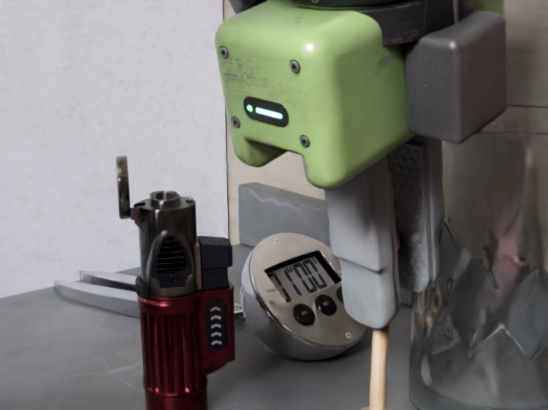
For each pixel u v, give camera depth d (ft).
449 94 0.870
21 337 1.714
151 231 1.279
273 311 1.505
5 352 1.641
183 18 2.264
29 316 1.828
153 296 1.301
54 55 2.063
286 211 2.147
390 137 0.914
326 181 0.872
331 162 0.860
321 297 1.582
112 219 2.250
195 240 1.312
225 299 1.334
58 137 2.112
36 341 1.694
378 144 0.901
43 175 2.106
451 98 0.871
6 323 1.789
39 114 2.069
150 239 1.283
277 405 1.421
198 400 1.356
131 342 1.688
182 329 1.315
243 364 1.583
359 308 1.111
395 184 1.105
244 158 0.944
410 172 1.076
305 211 2.087
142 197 2.293
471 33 0.858
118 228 2.266
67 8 2.060
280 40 0.827
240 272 2.102
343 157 0.863
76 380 1.521
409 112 0.921
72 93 2.112
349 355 1.613
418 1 0.850
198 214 2.415
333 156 0.857
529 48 1.580
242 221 2.310
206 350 1.348
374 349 1.172
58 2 2.042
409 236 1.129
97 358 1.614
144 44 2.209
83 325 1.777
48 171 2.113
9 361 1.600
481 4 0.981
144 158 2.274
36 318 1.817
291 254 1.627
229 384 1.502
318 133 0.845
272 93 0.860
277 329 1.505
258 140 0.910
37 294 1.964
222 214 2.466
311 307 1.559
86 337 1.714
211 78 2.355
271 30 0.840
